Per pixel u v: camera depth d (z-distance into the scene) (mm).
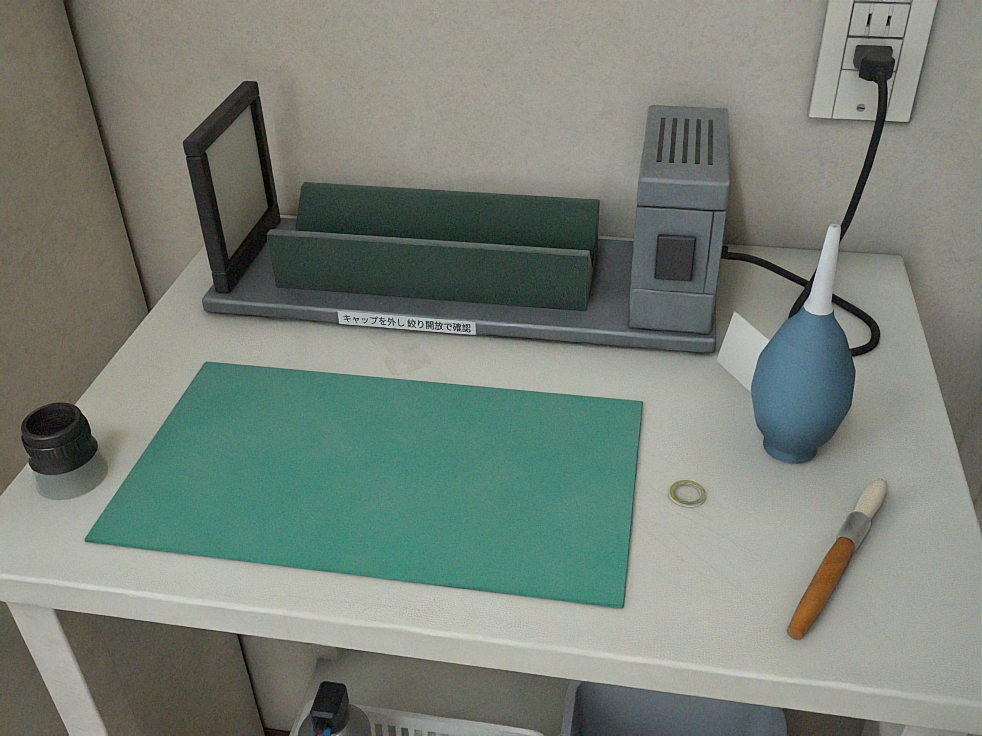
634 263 654
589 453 604
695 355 686
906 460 597
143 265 932
